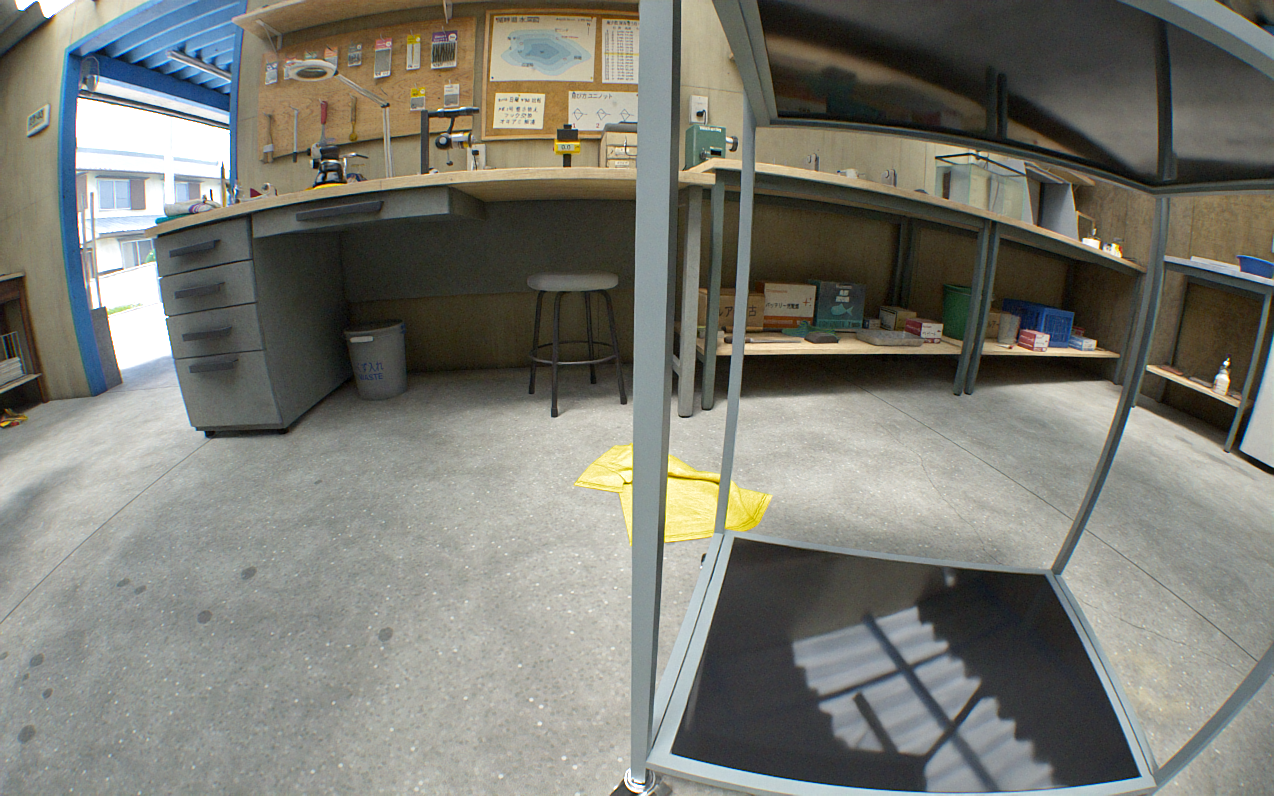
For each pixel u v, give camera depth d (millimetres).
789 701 396
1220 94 98
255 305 1027
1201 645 367
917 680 396
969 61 220
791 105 411
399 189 1023
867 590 546
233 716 373
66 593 414
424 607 644
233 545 697
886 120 406
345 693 464
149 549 613
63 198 1061
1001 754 284
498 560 773
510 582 721
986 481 1020
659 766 334
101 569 510
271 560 682
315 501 890
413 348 1815
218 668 433
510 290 1762
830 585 562
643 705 302
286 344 1204
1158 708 314
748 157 494
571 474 1082
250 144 1340
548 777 404
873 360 2207
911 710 362
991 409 1546
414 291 1687
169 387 1629
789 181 1275
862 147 1830
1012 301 2042
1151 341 1461
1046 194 1899
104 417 1220
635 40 1510
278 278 1137
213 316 1001
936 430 1349
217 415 1101
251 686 427
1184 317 1490
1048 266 2273
